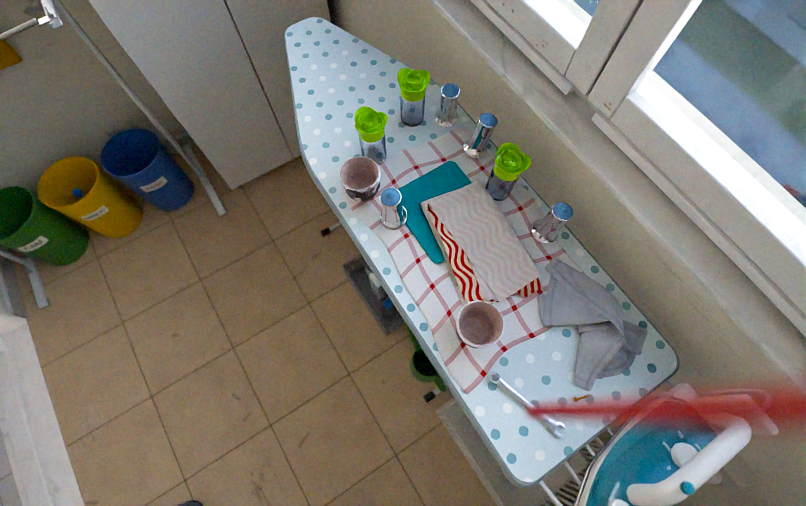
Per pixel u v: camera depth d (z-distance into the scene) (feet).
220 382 4.866
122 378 4.877
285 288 5.305
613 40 1.797
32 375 4.880
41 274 5.360
